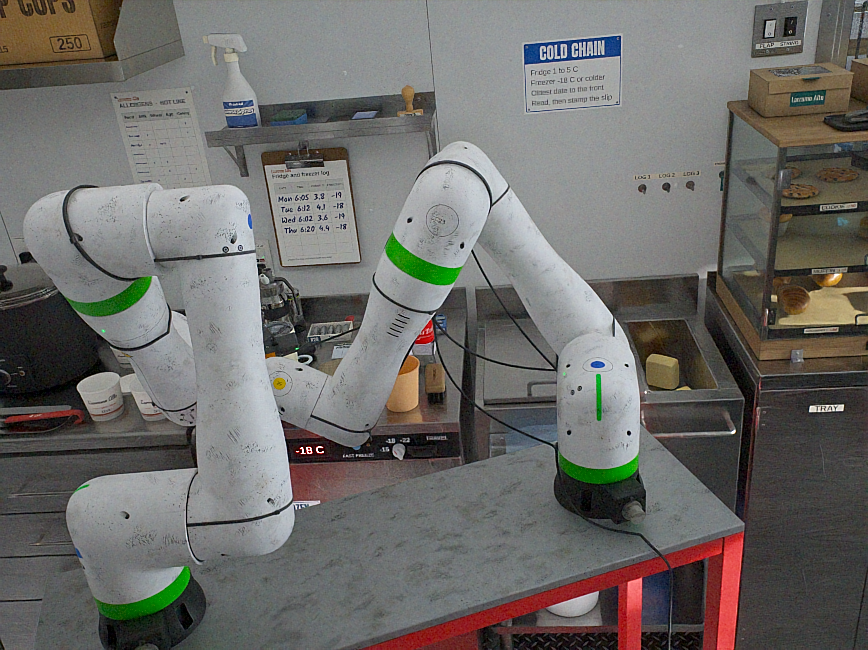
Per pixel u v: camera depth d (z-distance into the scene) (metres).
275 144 2.098
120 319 1.164
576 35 1.934
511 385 1.892
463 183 1.170
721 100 1.980
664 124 2.014
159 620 1.146
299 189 2.125
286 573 1.305
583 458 1.321
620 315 2.173
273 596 1.262
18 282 1.995
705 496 1.382
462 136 2.058
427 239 1.189
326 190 2.121
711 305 2.144
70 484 1.945
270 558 1.341
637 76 1.967
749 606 2.045
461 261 1.231
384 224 2.177
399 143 2.076
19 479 1.947
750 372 1.822
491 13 1.924
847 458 1.831
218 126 2.087
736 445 1.840
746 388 1.860
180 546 1.099
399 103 2.025
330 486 1.839
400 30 1.954
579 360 1.341
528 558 1.285
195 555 1.119
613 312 2.219
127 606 1.148
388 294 1.249
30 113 2.104
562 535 1.326
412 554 1.317
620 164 2.065
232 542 1.104
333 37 1.971
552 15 1.917
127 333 1.197
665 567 1.302
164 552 1.104
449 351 2.025
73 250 1.045
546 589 1.239
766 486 1.879
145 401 1.860
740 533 1.321
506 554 1.298
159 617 1.151
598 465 1.317
